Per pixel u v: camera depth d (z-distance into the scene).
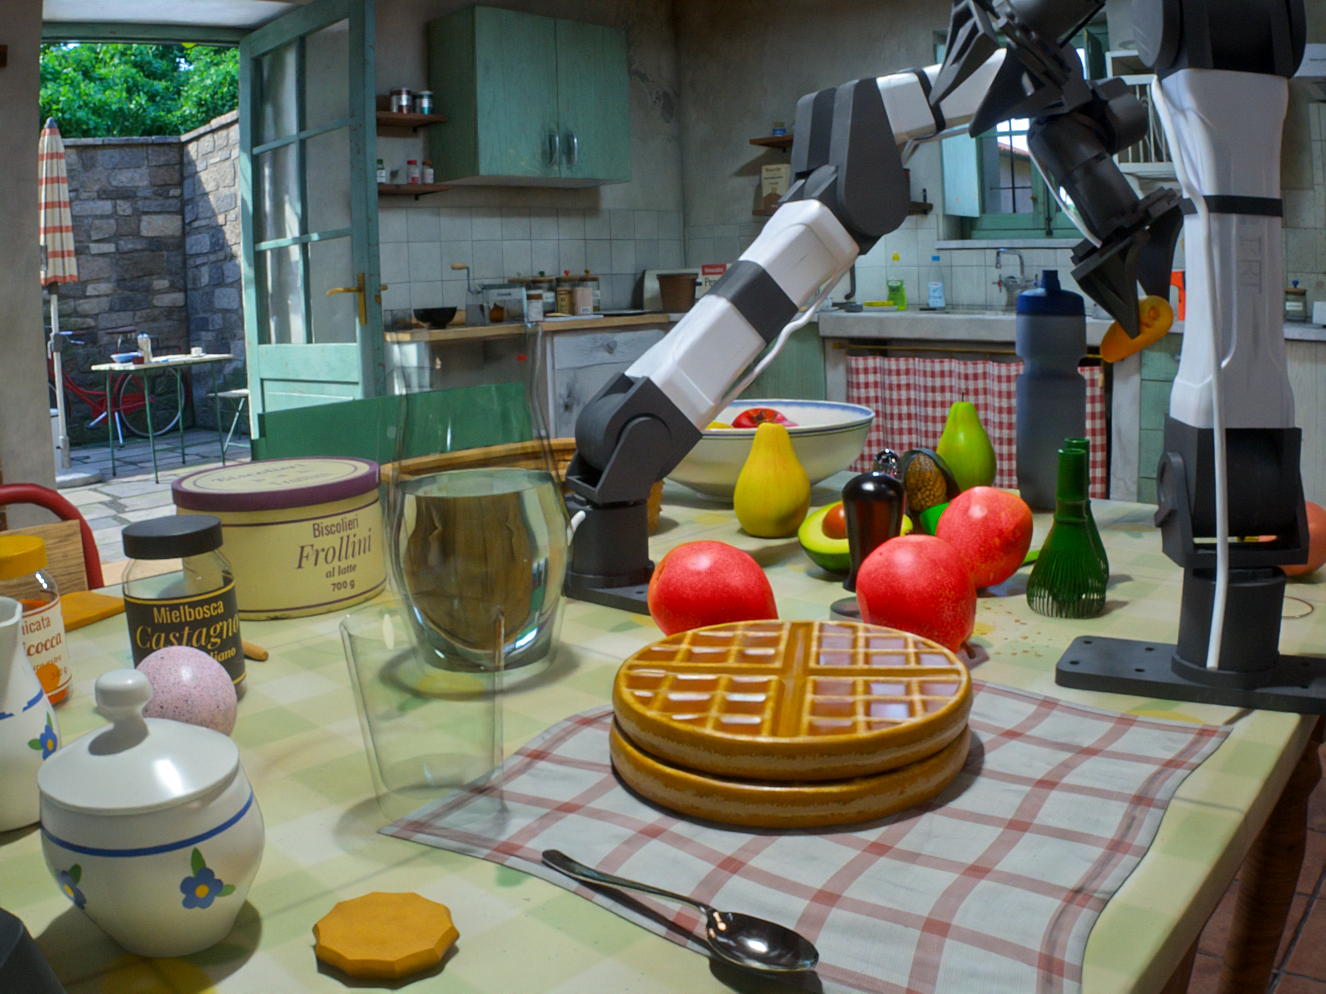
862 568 0.664
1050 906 0.372
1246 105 0.506
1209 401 0.540
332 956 0.350
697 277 4.485
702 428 0.845
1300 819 0.895
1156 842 0.409
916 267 4.280
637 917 0.390
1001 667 0.635
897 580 0.636
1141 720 0.534
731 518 1.087
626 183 4.804
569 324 4.036
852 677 0.525
